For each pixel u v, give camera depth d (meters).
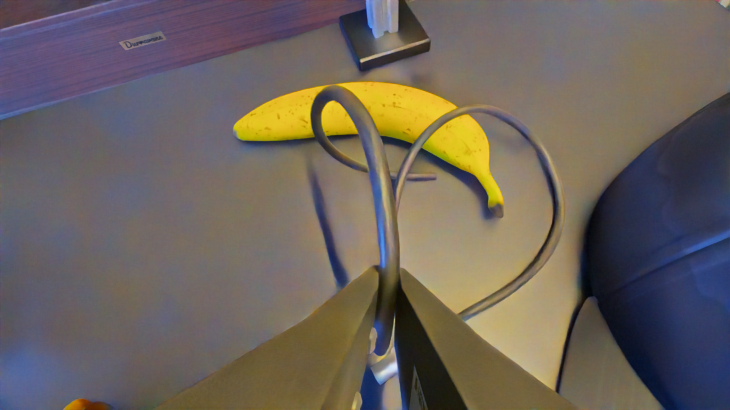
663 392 0.133
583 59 0.257
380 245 0.083
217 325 0.189
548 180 0.213
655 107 0.231
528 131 0.209
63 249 0.219
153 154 0.250
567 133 0.227
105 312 0.198
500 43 0.272
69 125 0.271
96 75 0.758
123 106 0.276
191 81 0.283
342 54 0.282
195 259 0.208
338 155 0.189
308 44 0.292
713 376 0.115
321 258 0.202
